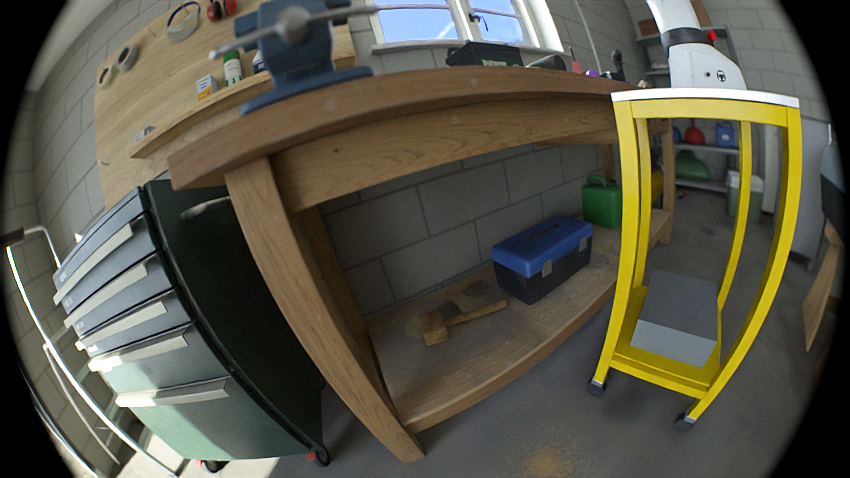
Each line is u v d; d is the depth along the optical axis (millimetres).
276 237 293
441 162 379
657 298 442
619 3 1286
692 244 900
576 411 519
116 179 414
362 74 236
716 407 204
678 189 1639
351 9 153
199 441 327
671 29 179
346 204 861
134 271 213
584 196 1165
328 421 704
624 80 739
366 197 883
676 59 210
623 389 499
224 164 208
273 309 665
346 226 878
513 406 628
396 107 272
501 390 704
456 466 482
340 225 869
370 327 889
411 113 343
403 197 935
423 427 515
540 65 419
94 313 171
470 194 1041
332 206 844
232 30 506
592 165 1348
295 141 267
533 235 818
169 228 286
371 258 942
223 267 458
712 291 332
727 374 158
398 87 259
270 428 399
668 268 863
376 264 952
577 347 749
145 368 253
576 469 347
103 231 184
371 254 936
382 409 424
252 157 245
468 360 628
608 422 429
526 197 1166
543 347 616
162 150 512
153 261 253
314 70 226
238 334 419
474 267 1135
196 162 189
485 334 708
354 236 897
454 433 595
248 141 211
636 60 1487
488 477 423
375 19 848
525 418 571
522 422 562
